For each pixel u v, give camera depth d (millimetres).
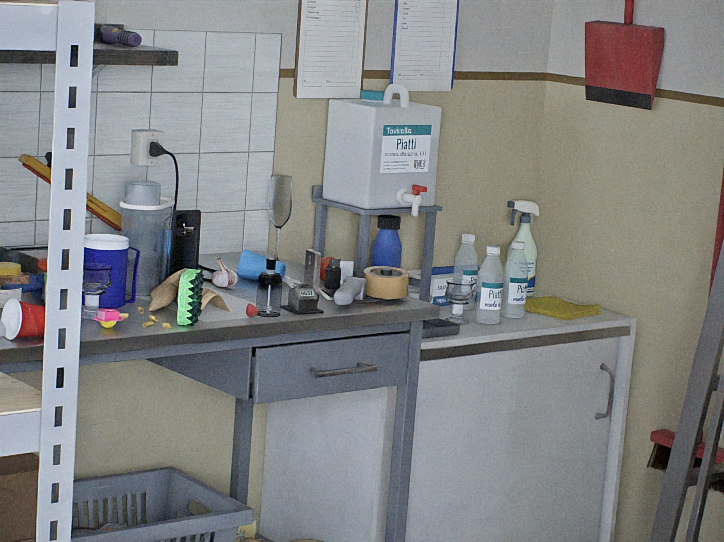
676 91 4731
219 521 4004
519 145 5079
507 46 4975
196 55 4317
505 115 5021
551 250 5124
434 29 4771
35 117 4069
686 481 4168
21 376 4174
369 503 4346
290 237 4609
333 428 4438
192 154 4366
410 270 4901
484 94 4954
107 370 4325
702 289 4703
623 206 4900
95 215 4111
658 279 4819
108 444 4368
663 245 4798
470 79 4909
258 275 4089
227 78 4388
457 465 4513
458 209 4973
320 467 4489
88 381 4296
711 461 4106
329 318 3795
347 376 3899
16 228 4092
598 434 4882
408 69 4737
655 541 4242
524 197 5132
